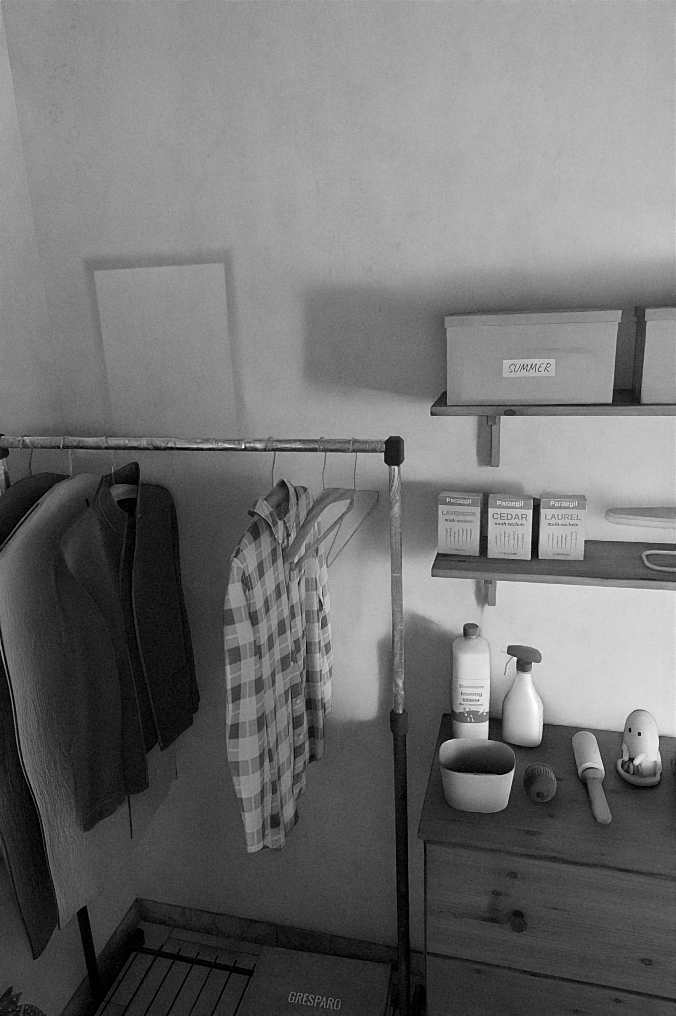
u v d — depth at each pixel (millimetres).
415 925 1969
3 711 1417
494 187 1393
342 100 1417
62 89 1551
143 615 1611
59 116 1570
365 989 1762
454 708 1601
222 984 2008
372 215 1464
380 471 1618
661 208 1332
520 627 1641
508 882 1325
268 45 1422
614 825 1350
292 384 1611
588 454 1492
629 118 1304
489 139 1371
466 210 1417
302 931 2071
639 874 1254
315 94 1426
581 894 1292
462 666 1560
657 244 1350
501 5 1304
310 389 1604
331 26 1384
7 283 1581
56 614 1403
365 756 1850
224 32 1435
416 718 1779
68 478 1486
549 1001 1380
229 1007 1942
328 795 1916
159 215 1577
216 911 2146
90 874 1559
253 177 1503
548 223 1387
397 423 1576
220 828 2047
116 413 1746
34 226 1659
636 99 1293
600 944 1313
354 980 1787
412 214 1445
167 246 1593
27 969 1726
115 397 1734
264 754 1339
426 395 1542
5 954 1649
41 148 1601
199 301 1611
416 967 1999
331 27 1384
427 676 1738
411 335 1514
